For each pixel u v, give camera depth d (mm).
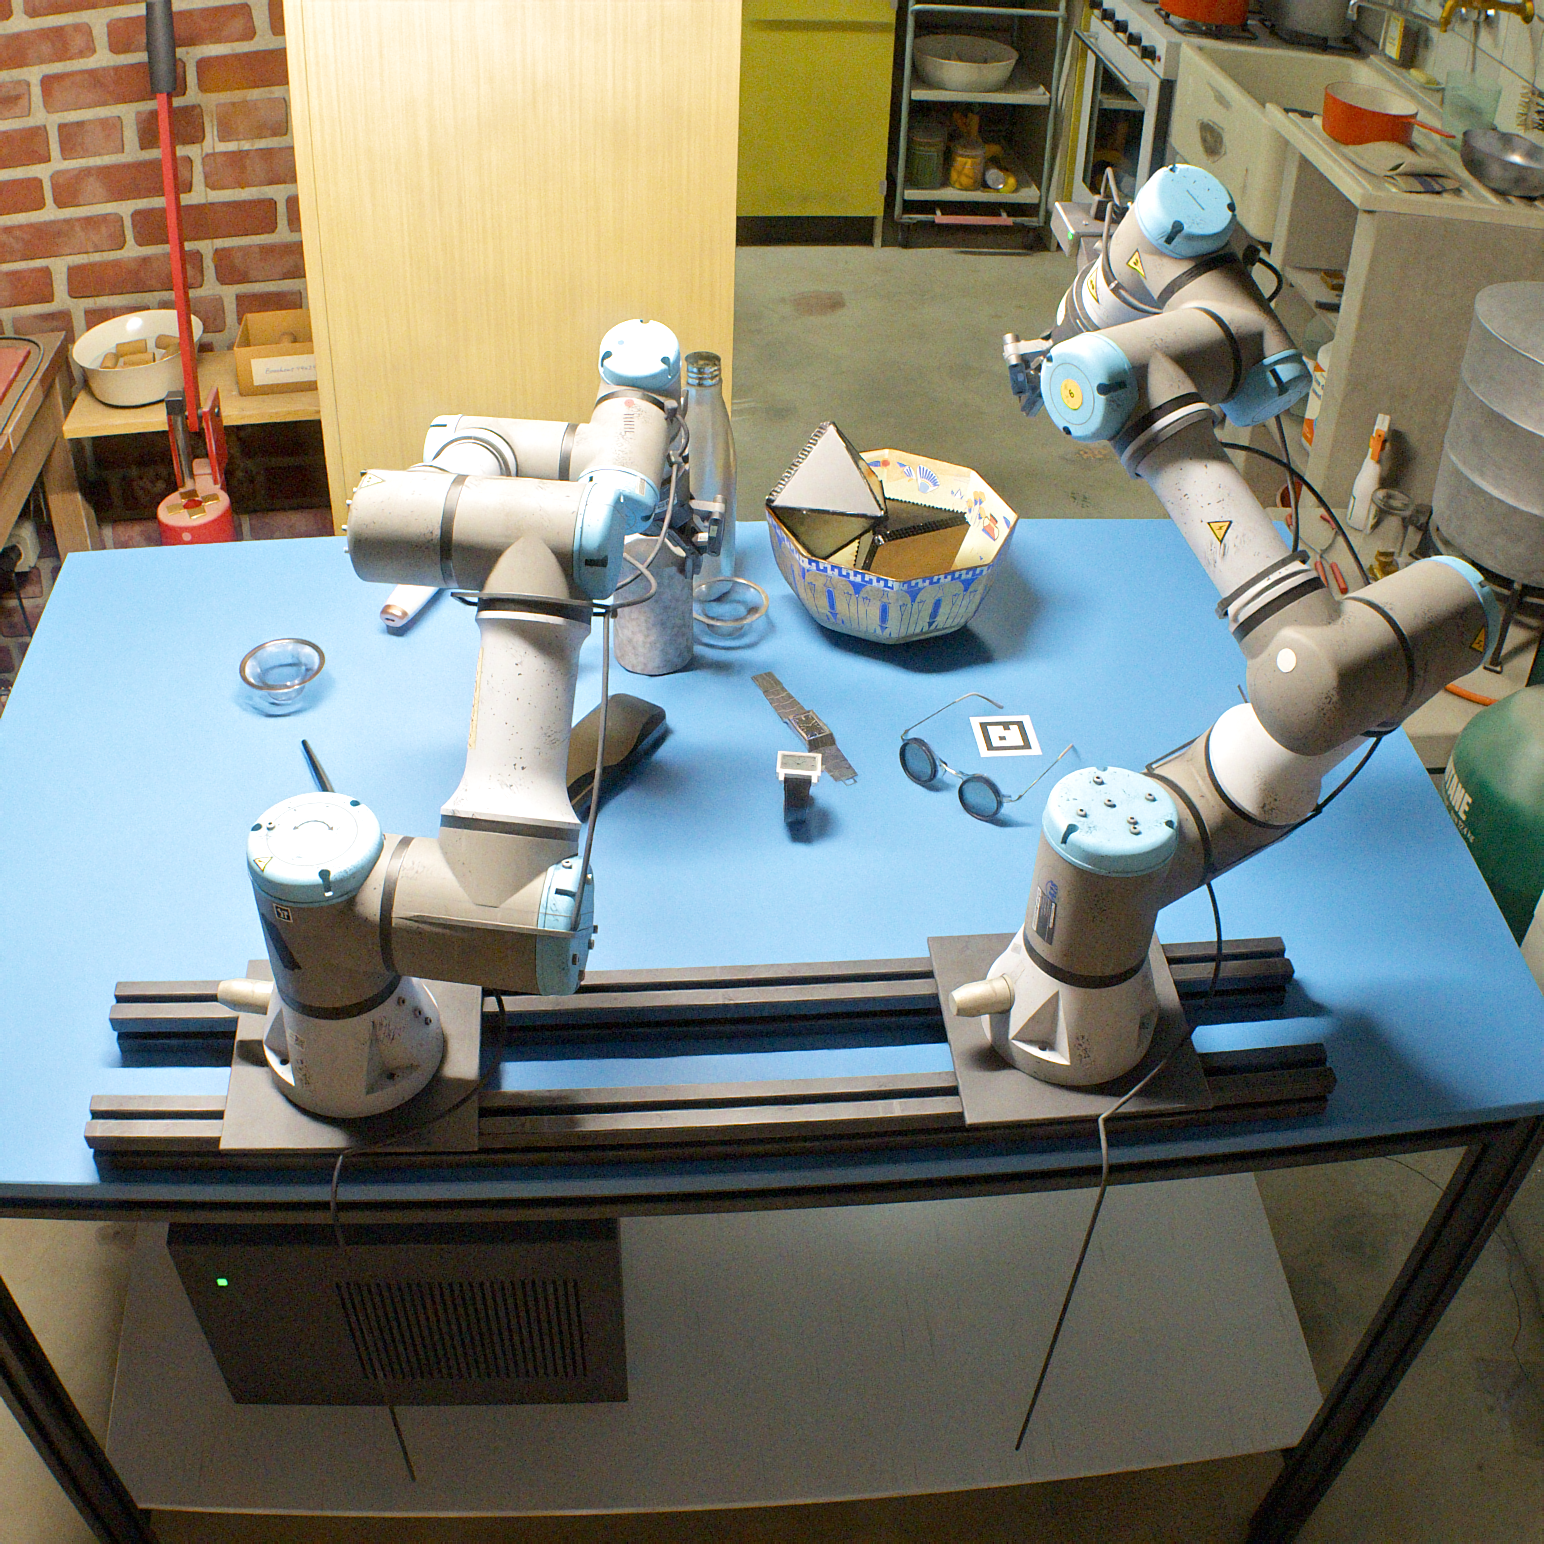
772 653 1639
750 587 1667
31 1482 1836
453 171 1578
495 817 1041
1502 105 3167
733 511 1649
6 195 2145
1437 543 2769
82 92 2063
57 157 2124
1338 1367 2027
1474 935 1369
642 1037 1263
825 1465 1690
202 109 2111
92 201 2173
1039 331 4249
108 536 2542
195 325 2249
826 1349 1801
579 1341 1652
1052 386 973
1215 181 1001
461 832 1048
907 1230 1925
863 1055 1264
